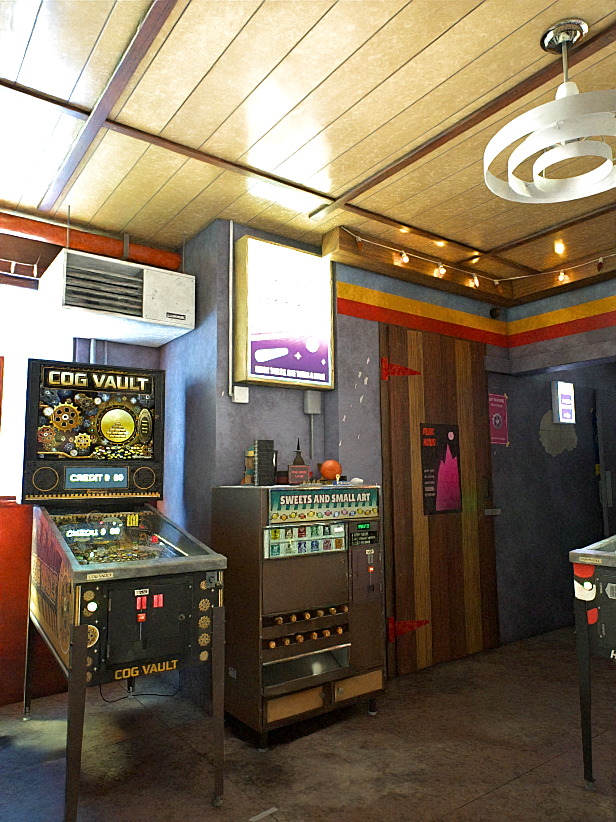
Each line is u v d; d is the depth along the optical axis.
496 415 4.483
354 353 3.673
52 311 3.182
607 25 1.941
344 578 2.970
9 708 3.172
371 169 2.837
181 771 2.472
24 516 3.368
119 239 3.637
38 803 2.238
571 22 1.913
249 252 3.302
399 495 3.739
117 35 1.965
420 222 3.434
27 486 2.934
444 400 4.091
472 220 3.414
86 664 2.017
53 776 2.440
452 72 2.160
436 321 4.171
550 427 4.911
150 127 2.481
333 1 1.833
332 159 2.744
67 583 2.161
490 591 4.186
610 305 4.015
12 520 3.329
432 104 2.345
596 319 4.090
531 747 2.659
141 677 3.647
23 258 3.501
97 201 3.137
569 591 4.842
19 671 3.276
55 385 3.052
